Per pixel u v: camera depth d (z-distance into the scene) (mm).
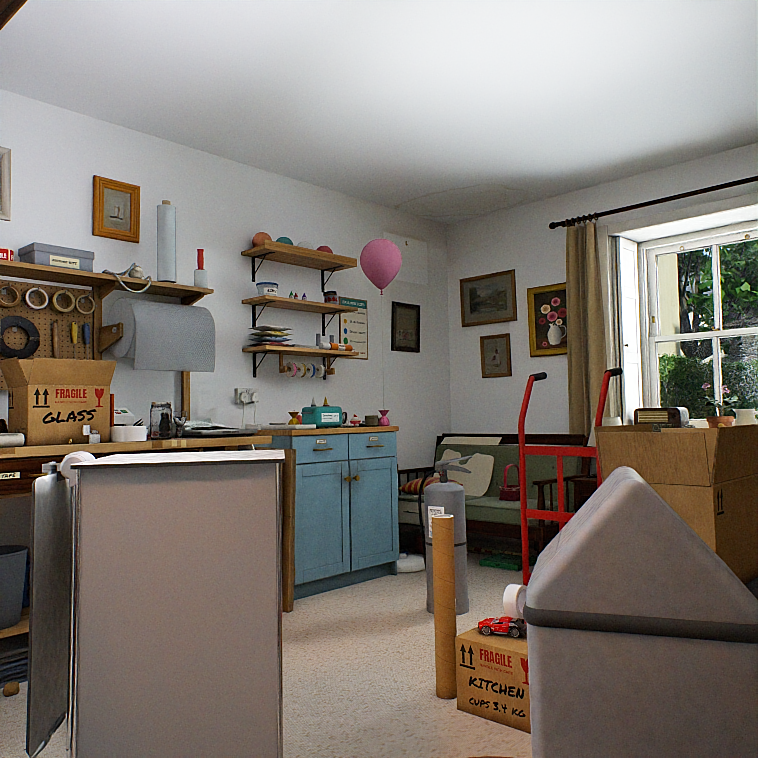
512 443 4896
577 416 4654
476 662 2255
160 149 3816
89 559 1491
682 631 1140
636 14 2735
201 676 1510
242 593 1531
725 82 3321
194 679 1507
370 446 4036
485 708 2228
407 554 4486
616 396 4639
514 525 4157
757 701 1112
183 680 1504
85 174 3509
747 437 2216
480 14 2702
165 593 1509
